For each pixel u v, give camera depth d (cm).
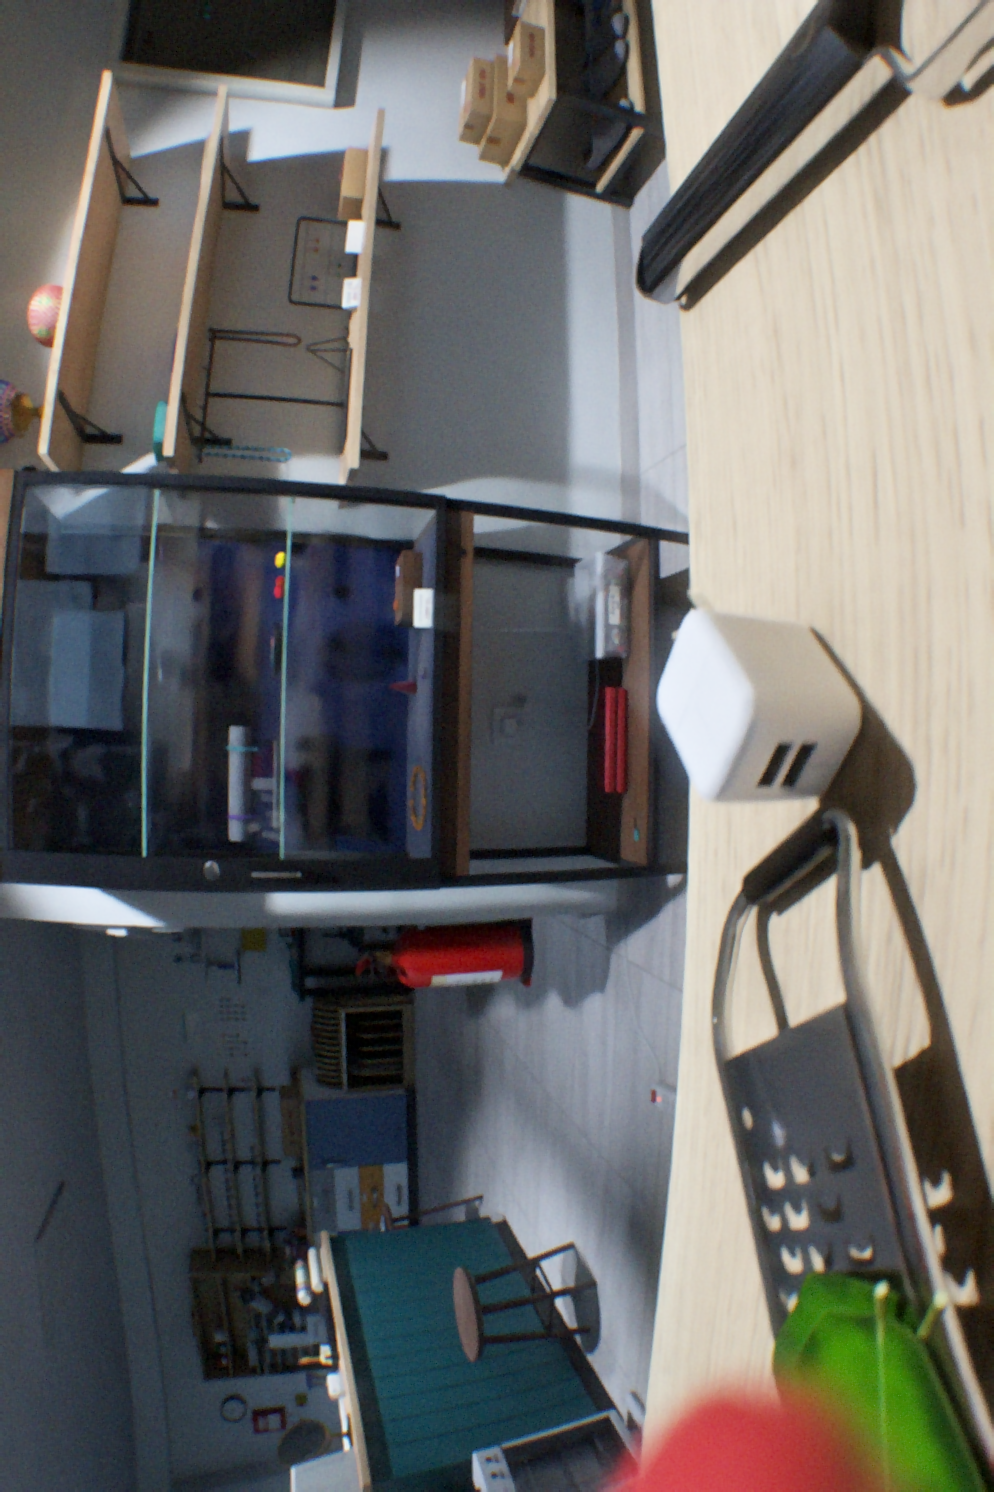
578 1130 234.9
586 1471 162.2
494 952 190.8
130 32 158.8
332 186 179.1
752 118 17.2
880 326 15.7
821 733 16.2
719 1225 21.1
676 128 24.6
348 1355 207.0
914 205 14.1
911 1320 10.5
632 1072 201.0
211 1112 507.7
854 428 16.9
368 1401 189.5
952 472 13.9
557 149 202.4
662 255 22.9
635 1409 174.6
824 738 16.4
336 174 179.5
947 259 13.3
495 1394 195.6
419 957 184.2
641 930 200.6
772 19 18.4
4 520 118.2
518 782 193.1
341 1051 498.9
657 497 196.8
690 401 24.8
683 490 183.5
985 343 12.6
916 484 15.0
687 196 20.8
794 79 15.5
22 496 119.6
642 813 167.2
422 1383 199.3
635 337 207.5
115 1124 471.4
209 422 168.6
